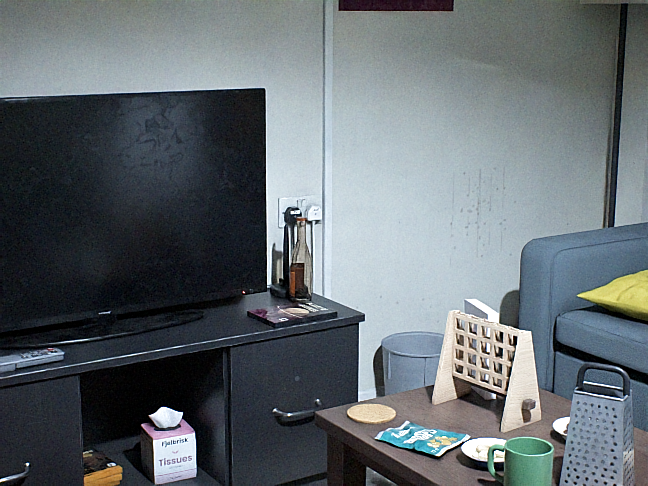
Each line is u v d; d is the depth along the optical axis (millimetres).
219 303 2890
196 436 2813
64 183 2514
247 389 2658
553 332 3118
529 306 3153
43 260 2519
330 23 3052
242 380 2645
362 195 3237
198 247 2734
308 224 3150
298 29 3017
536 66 3523
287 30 2999
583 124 3686
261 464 2720
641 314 2883
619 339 2859
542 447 1832
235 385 2637
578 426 1825
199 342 2549
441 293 3475
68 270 2557
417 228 3374
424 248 3403
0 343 2497
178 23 2819
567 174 3687
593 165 3748
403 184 3313
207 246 2748
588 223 3786
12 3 2580
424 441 2029
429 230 3401
